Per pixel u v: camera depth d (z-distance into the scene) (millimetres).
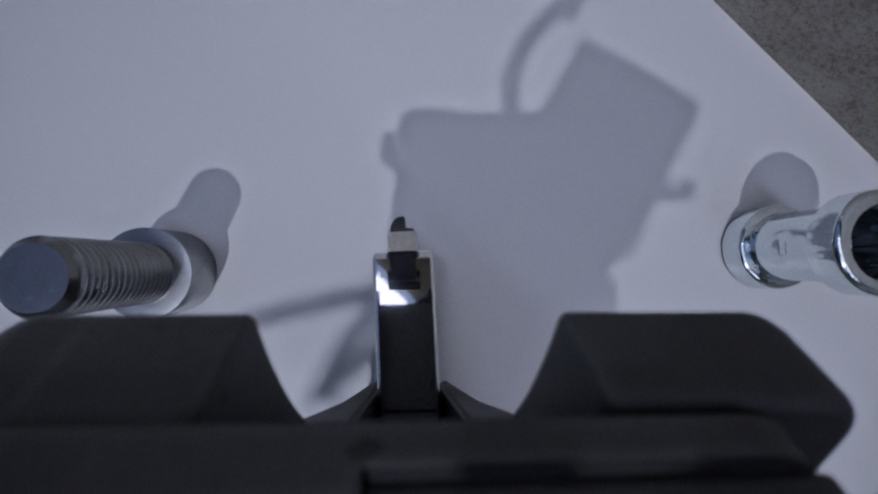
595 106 182
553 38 182
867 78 339
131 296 132
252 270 173
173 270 150
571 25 182
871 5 301
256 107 174
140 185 171
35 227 168
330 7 176
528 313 180
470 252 178
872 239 151
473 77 179
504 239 179
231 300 172
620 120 183
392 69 177
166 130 172
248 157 173
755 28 373
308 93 175
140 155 171
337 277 175
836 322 188
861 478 188
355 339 175
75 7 170
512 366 179
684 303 184
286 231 174
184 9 173
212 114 173
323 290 175
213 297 172
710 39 186
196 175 172
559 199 181
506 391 179
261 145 174
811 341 187
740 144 186
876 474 188
